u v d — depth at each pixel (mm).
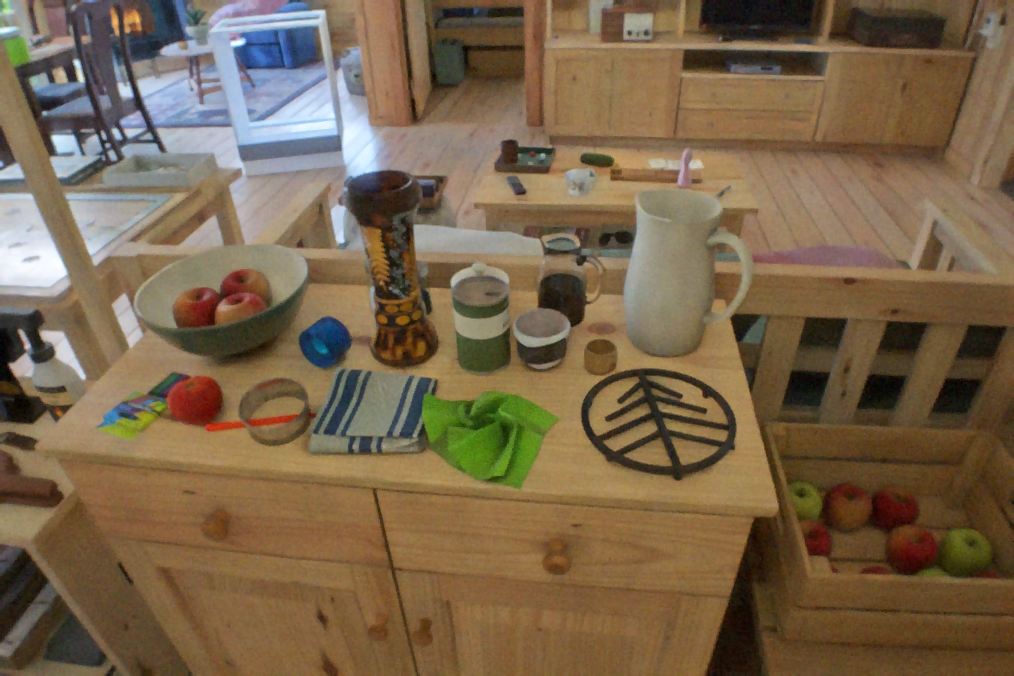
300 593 911
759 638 948
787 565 906
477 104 4938
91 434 804
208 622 999
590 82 3818
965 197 3309
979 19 3425
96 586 1092
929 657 890
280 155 3788
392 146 4191
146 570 926
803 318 1090
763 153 3894
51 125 3526
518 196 2361
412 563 824
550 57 3757
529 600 839
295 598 917
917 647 904
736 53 3998
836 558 1028
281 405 841
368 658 1001
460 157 3973
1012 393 1120
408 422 783
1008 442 1289
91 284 1062
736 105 3776
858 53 3520
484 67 5659
